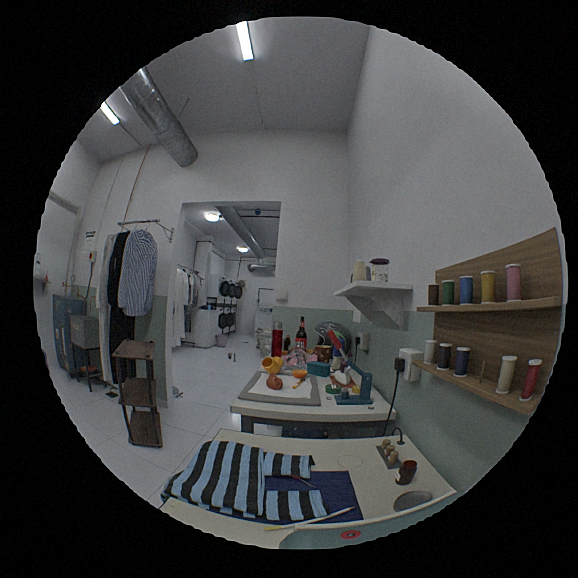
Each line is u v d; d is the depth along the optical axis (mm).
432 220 595
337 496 314
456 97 334
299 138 2158
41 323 1176
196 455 402
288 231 2043
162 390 1891
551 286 167
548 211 157
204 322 5219
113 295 1519
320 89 1566
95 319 1798
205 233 6173
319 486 353
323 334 1548
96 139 1591
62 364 1452
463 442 315
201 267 6247
